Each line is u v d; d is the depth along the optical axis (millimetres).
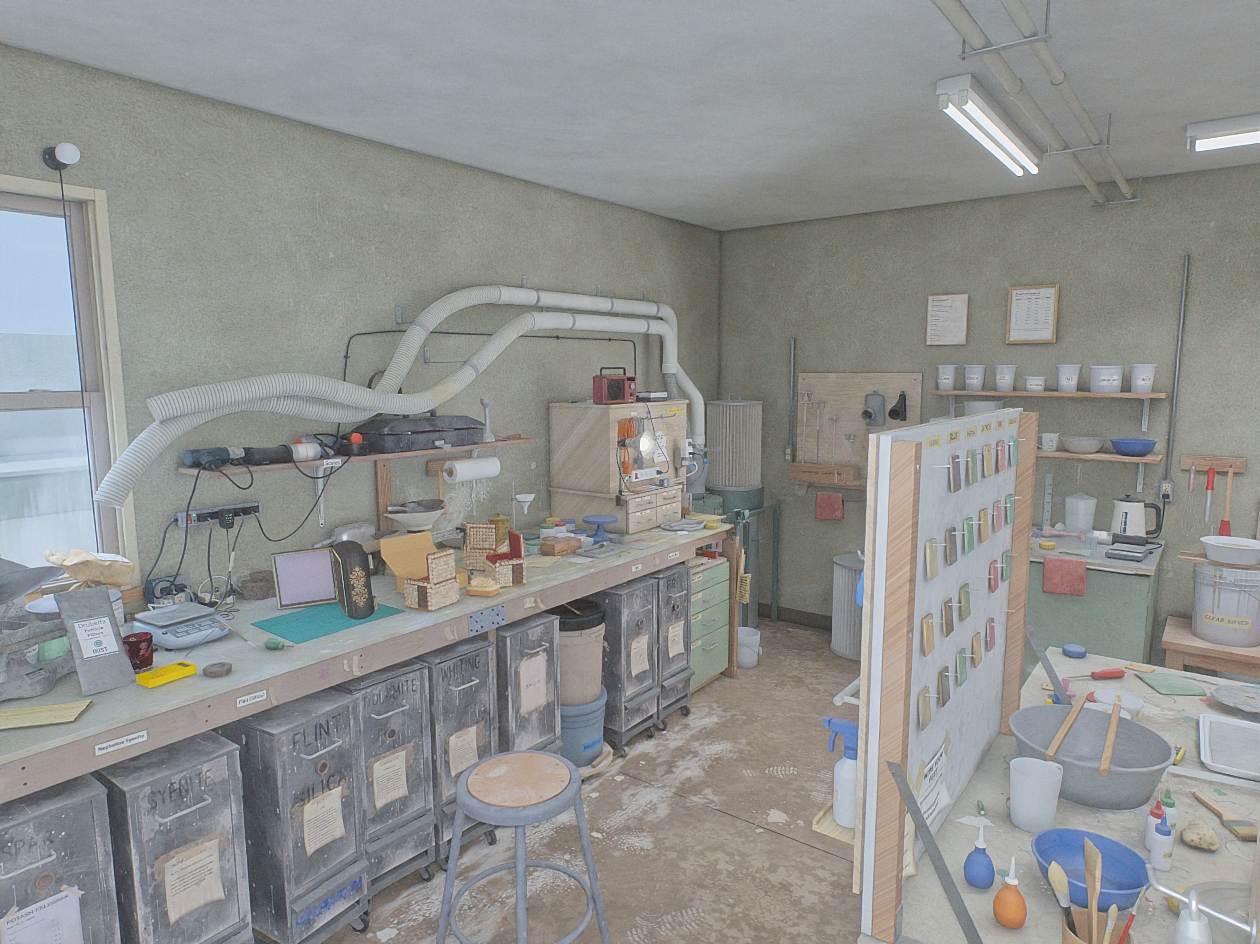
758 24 2178
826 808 1488
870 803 1334
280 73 2520
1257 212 3727
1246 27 2214
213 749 2064
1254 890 592
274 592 2926
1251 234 3748
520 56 2393
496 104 2825
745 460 5159
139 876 1905
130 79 2544
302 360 3088
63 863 1820
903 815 1328
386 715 2493
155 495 2700
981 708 1912
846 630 4798
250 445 2950
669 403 4371
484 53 2369
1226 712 2233
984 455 1721
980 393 4344
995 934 1365
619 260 4611
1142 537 3884
